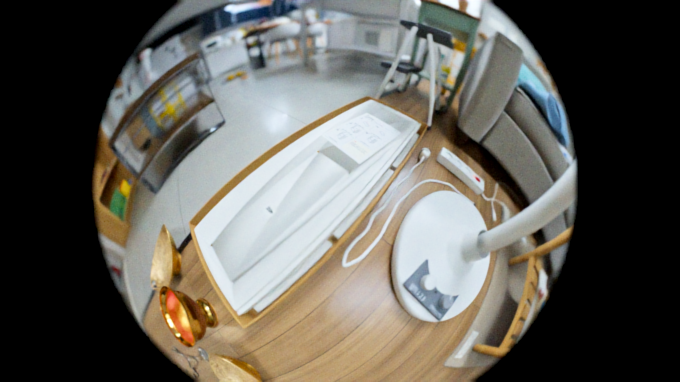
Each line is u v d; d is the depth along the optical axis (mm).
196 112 376
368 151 350
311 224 251
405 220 281
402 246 242
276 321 179
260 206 267
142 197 291
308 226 249
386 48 1014
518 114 133
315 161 331
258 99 686
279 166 323
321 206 271
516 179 244
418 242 238
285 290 213
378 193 338
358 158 336
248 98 722
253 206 267
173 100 1306
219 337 109
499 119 223
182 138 556
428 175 379
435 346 108
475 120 309
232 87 1022
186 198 322
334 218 258
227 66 2018
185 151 420
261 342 137
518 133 167
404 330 161
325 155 342
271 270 201
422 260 215
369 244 279
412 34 238
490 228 266
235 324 151
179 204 306
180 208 298
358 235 291
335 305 209
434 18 220
